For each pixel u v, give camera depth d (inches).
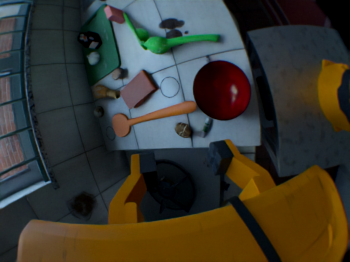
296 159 8.42
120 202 2.48
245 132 10.74
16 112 14.98
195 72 11.64
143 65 14.57
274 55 6.89
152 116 15.76
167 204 22.14
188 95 12.96
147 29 12.34
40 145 15.13
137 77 14.74
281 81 7.50
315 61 3.62
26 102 14.20
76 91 19.92
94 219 21.94
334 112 3.10
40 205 14.87
